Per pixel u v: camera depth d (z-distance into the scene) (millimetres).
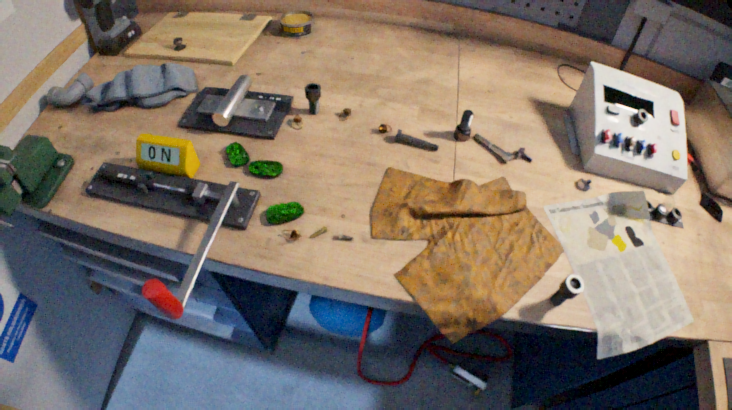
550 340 1067
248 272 543
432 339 1355
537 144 693
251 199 586
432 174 640
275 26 915
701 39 705
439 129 704
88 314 1063
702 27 682
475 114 733
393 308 539
